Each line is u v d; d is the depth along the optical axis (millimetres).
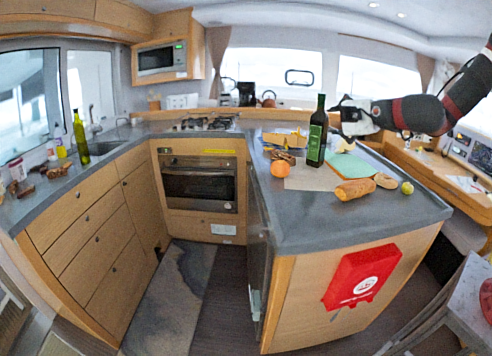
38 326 560
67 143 1039
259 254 649
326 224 445
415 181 614
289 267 420
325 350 787
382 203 515
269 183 632
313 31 1680
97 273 721
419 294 964
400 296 1005
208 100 2064
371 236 394
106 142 1167
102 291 728
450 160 1370
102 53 1471
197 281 1261
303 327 612
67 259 551
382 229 392
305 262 421
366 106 452
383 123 392
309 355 774
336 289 439
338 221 453
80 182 656
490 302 162
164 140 1234
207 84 2026
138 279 1078
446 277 907
